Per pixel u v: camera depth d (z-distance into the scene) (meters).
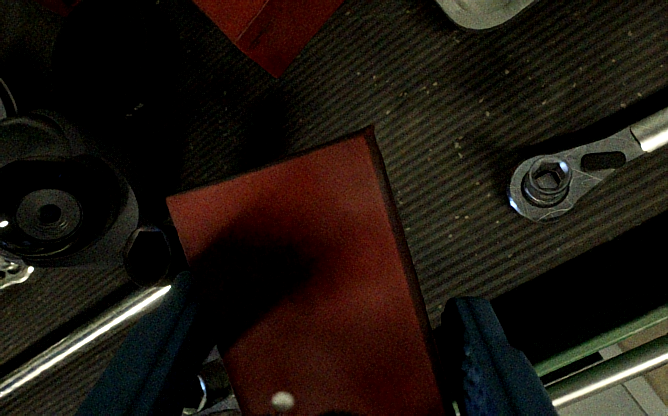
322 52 0.277
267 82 0.290
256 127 0.290
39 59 0.375
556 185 0.200
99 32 0.328
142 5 0.291
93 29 0.323
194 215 0.105
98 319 0.298
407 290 0.102
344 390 0.107
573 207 0.208
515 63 0.235
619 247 0.210
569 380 0.262
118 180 0.283
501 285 0.228
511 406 0.089
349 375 0.107
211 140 0.303
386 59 0.261
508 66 0.236
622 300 0.210
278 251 0.104
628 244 0.209
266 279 0.105
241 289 0.106
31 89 0.376
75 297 0.337
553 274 0.220
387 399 0.107
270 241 0.104
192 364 0.107
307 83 0.279
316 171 0.100
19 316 0.358
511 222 0.229
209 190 0.103
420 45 0.254
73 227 0.263
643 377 0.916
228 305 0.108
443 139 0.245
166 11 0.327
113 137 0.286
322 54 0.277
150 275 0.241
